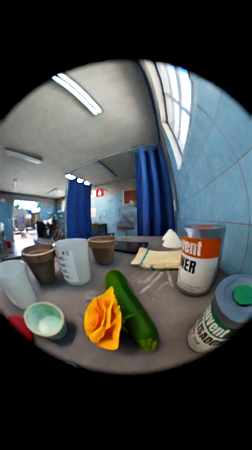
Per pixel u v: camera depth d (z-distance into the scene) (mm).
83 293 148
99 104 546
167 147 914
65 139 1090
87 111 628
